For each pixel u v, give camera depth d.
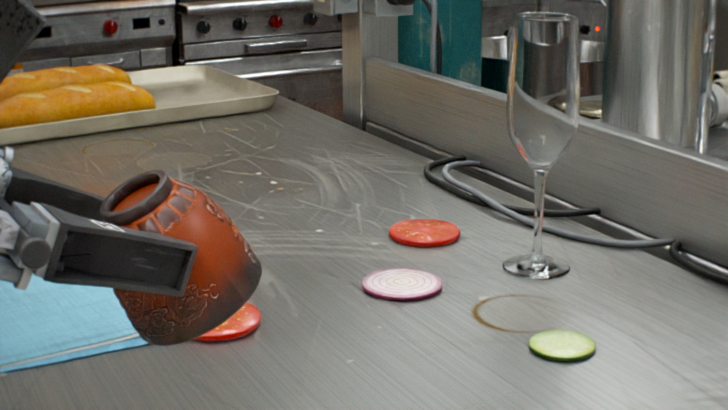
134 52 3.051
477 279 0.848
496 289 0.826
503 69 1.751
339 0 1.387
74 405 0.635
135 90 1.443
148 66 3.102
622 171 0.966
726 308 0.779
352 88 1.459
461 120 1.210
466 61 1.689
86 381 0.668
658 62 1.173
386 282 0.832
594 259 0.891
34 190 0.520
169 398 0.648
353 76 1.450
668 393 0.646
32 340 0.721
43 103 1.365
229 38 3.161
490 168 1.170
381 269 0.873
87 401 0.641
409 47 1.640
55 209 0.440
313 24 3.241
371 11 1.381
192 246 0.476
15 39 0.425
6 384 0.661
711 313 0.770
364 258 0.899
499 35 3.771
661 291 0.816
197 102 1.563
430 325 0.759
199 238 0.493
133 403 0.640
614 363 0.691
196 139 1.336
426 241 0.922
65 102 1.379
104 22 2.924
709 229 0.872
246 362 0.700
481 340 0.732
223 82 1.682
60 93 1.386
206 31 3.081
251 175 1.163
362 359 0.704
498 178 1.159
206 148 1.288
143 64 3.072
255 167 1.197
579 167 1.025
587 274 0.856
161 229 0.485
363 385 0.667
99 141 1.333
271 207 1.045
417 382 0.670
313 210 1.034
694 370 0.677
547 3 1.839
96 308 0.781
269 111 1.501
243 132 1.371
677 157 0.896
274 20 3.187
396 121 1.353
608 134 0.977
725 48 4.063
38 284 0.828
